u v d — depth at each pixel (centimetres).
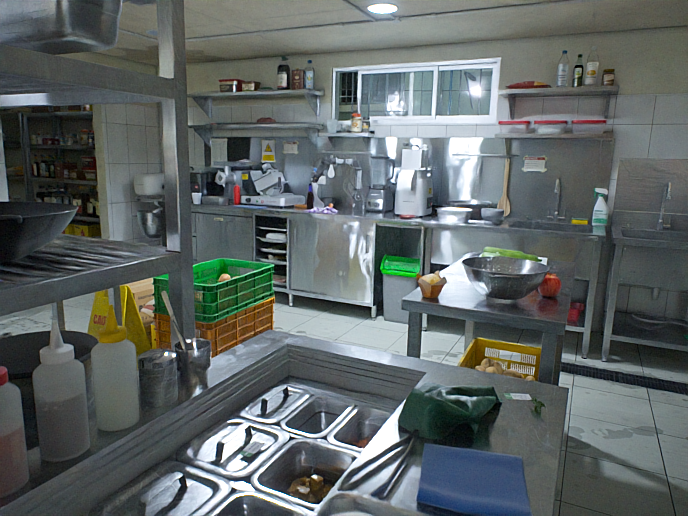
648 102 366.6
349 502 67.5
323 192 492.5
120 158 528.5
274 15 348.2
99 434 85.1
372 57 450.4
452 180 436.3
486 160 421.3
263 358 119.8
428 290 172.0
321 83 475.9
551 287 176.0
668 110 362.2
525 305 167.8
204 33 404.6
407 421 88.1
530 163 406.7
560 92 369.0
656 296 348.9
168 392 95.2
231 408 107.6
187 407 97.0
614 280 334.2
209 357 104.4
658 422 266.4
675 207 369.9
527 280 160.5
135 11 346.5
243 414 106.5
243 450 93.2
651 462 230.3
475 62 415.5
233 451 94.0
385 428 89.1
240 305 272.5
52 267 100.8
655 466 227.3
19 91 120.8
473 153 424.9
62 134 642.1
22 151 608.9
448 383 107.7
